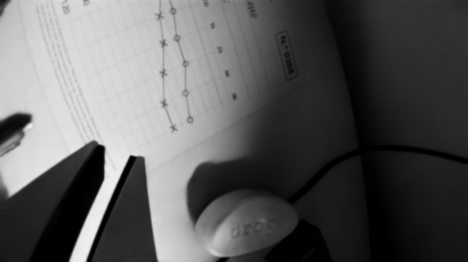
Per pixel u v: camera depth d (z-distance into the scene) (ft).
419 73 0.972
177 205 0.749
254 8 0.767
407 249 1.546
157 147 0.687
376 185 1.522
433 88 0.949
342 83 1.043
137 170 0.208
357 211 1.294
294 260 0.938
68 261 0.168
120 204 0.176
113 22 0.571
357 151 1.066
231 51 0.753
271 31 0.813
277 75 0.854
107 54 0.579
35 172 0.526
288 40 0.855
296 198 0.980
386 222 1.603
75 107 0.560
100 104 0.592
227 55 0.749
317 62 0.946
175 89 0.687
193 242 0.798
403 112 1.137
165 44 0.651
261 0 0.775
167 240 0.749
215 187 0.806
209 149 0.774
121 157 0.640
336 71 1.011
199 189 0.778
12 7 0.423
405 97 1.089
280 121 0.897
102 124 0.602
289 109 0.910
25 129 0.483
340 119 1.071
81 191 0.180
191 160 0.750
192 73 0.704
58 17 0.496
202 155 0.765
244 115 0.813
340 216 1.209
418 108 1.058
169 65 0.667
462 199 1.035
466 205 1.022
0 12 0.389
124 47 0.598
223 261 0.850
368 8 1.000
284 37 0.844
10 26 0.433
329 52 0.974
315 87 0.960
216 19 0.711
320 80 0.969
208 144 0.770
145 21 0.612
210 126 0.760
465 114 0.866
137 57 0.620
